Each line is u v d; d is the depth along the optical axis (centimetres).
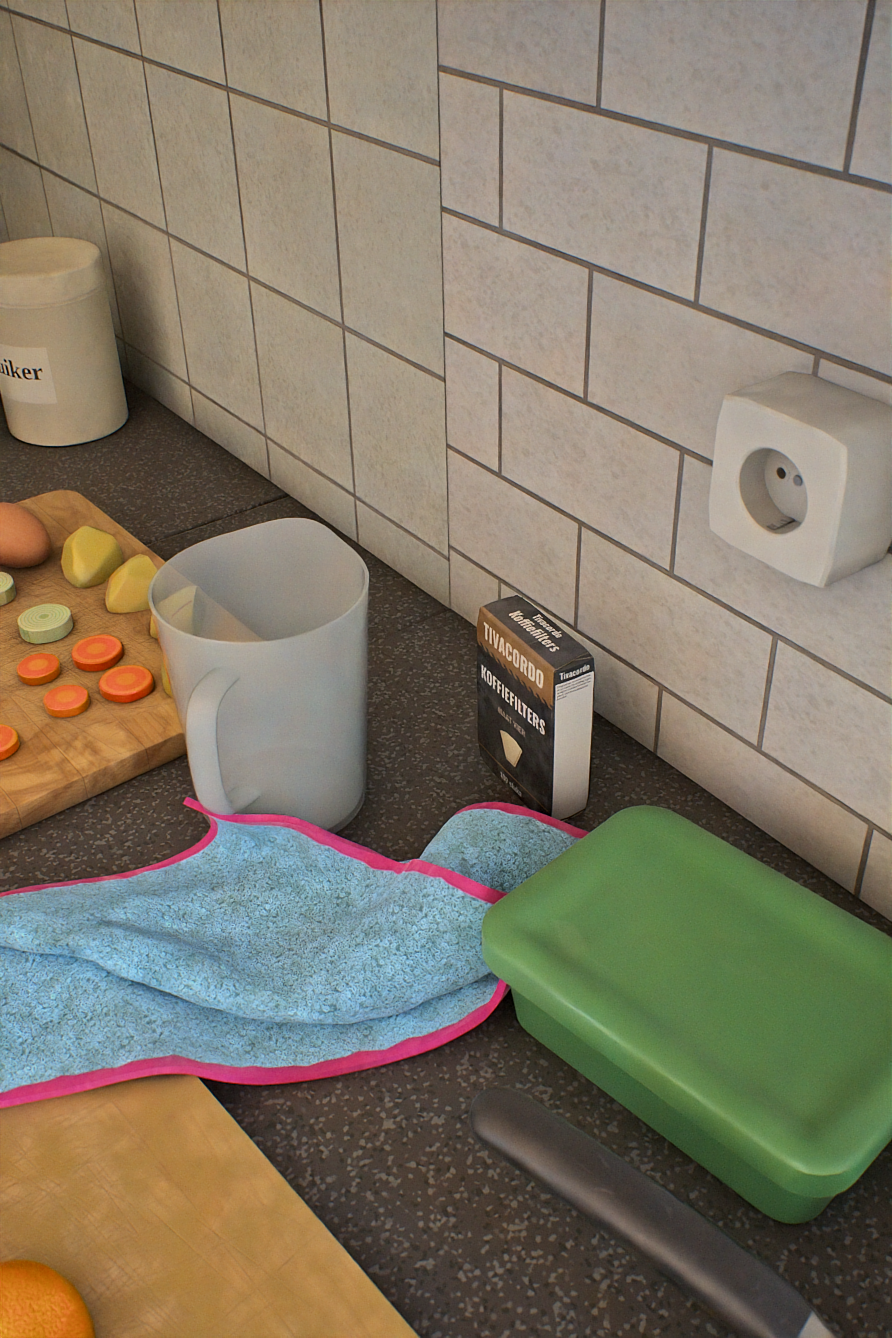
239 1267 52.1
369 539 99.4
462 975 63.1
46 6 111.4
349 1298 51.0
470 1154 58.0
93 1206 54.4
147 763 79.2
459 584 91.4
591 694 71.0
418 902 63.5
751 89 57.0
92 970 64.0
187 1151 56.4
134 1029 60.9
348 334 91.1
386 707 84.4
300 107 85.7
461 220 76.5
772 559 59.8
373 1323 50.2
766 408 57.0
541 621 72.6
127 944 63.4
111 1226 53.7
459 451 85.3
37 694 83.2
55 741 79.3
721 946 59.4
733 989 57.4
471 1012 62.9
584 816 75.7
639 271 66.3
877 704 63.9
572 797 74.5
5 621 90.1
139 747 78.7
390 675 87.2
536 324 74.4
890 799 65.5
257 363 103.9
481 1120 50.6
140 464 112.9
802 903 60.9
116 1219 53.9
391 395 89.4
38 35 114.9
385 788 78.0
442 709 84.1
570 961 58.8
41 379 112.1
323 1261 52.3
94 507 103.0
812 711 67.6
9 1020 61.7
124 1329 50.3
